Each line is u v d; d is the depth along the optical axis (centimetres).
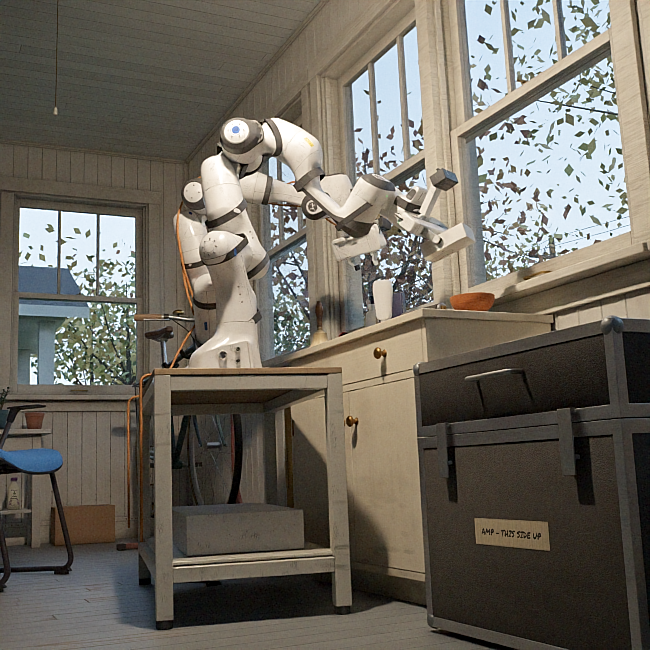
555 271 218.0
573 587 142.4
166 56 413.7
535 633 150.6
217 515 215.3
